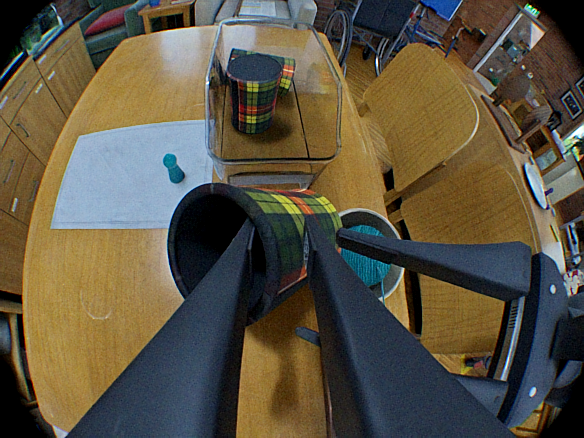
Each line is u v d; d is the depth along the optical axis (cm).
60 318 21.2
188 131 37.3
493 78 331.8
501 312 32.3
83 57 86.4
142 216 30.7
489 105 60.4
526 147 60.8
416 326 106.6
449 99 47.2
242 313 6.9
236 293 6.3
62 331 20.6
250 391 25.4
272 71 29.2
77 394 17.1
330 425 23.4
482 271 9.5
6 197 46.2
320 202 19.6
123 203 30.6
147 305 26.7
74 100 94.6
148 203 31.5
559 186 196.2
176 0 88.6
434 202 53.1
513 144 54.5
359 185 40.1
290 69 36.2
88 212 28.5
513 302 9.3
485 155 65.6
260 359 27.4
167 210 31.9
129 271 27.6
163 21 119.2
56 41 51.1
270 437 22.9
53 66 59.6
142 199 31.5
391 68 64.0
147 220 30.6
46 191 27.1
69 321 21.7
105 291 25.5
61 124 86.5
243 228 10.1
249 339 28.2
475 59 287.8
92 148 32.3
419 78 55.8
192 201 11.8
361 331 5.0
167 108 38.5
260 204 10.7
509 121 64.8
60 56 61.9
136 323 25.3
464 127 42.6
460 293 44.9
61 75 71.0
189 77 42.6
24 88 42.0
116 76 39.9
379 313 5.6
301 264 12.6
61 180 28.7
